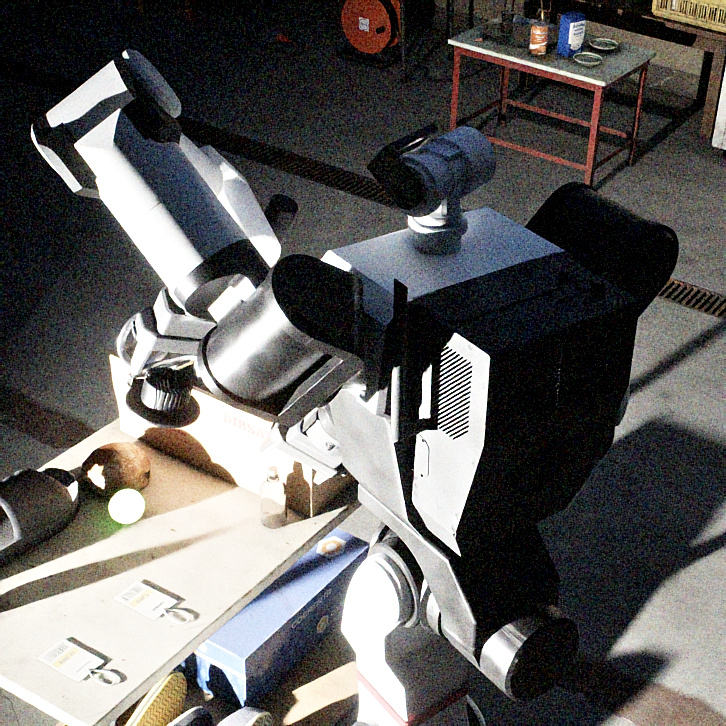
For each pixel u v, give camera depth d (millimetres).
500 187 4884
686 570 3141
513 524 1421
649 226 1436
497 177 4957
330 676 2408
